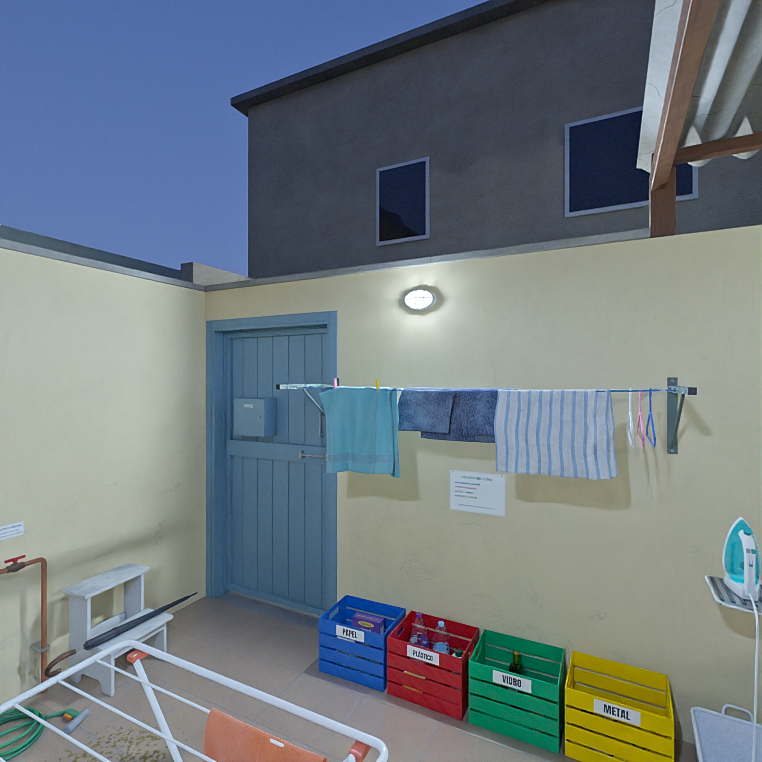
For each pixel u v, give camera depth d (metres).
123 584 2.870
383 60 6.508
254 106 7.601
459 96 5.998
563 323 2.299
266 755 0.894
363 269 2.802
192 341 3.344
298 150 7.188
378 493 2.774
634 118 5.039
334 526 2.907
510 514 2.417
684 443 2.066
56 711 2.249
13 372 2.342
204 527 3.442
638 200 5.020
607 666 2.177
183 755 1.986
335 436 2.246
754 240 1.953
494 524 2.455
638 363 2.149
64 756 1.981
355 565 2.847
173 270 6.006
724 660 1.998
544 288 2.341
